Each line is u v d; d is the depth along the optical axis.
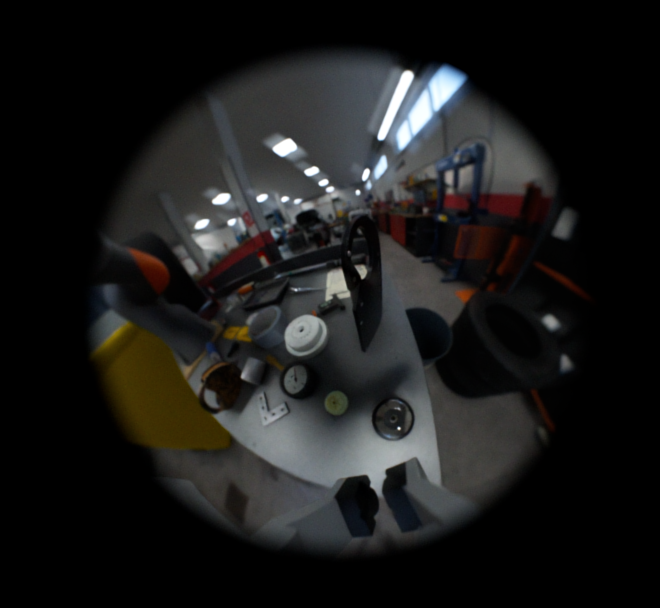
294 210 10.593
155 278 0.136
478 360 0.308
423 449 0.062
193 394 0.468
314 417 0.125
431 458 0.051
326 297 0.336
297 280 0.488
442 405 0.498
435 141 0.688
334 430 0.108
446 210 1.318
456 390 0.476
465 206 0.906
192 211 1.951
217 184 1.761
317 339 0.209
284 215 6.274
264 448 0.087
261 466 0.357
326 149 2.419
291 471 0.065
